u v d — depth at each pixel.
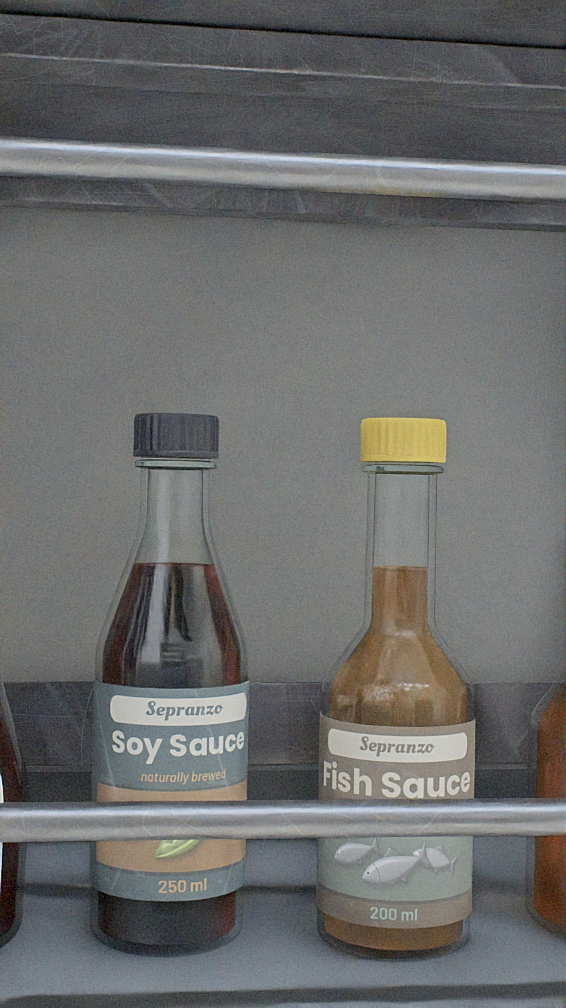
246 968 0.500
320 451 0.903
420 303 0.911
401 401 0.910
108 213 0.884
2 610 0.879
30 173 0.421
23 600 0.880
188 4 0.599
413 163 0.433
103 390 0.885
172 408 0.891
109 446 0.886
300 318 0.901
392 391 0.909
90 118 0.785
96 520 0.885
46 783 0.808
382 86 0.645
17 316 0.877
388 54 0.635
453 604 0.916
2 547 0.878
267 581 0.900
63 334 0.881
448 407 0.914
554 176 0.438
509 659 0.922
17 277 0.877
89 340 0.883
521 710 0.907
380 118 0.773
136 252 0.886
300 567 0.903
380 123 0.783
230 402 0.895
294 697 0.888
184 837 0.428
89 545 0.885
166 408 0.890
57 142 0.420
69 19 0.616
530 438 0.922
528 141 0.816
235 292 0.895
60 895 0.586
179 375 0.891
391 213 0.869
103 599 0.887
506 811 0.439
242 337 0.896
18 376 0.878
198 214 0.869
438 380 0.913
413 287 0.910
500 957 0.518
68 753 0.870
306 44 0.630
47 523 0.881
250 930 0.544
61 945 0.522
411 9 0.600
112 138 0.828
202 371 0.893
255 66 0.627
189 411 0.892
